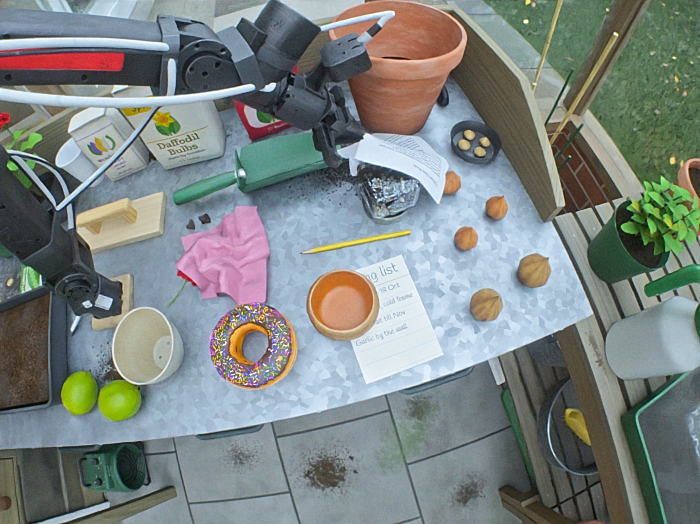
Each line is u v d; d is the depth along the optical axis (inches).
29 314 16.26
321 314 17.02
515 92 17.53
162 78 8.98
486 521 38.59
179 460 43.63
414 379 15.93
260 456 44.19
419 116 19.84
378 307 15.71
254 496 41.69
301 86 13.09
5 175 8.29
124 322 14.81
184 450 44.33
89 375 15.06
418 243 18.78
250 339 17.01
